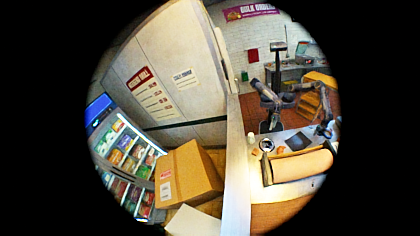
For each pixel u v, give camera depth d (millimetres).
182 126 1534
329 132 536
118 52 696
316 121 1432
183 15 503
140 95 1163
